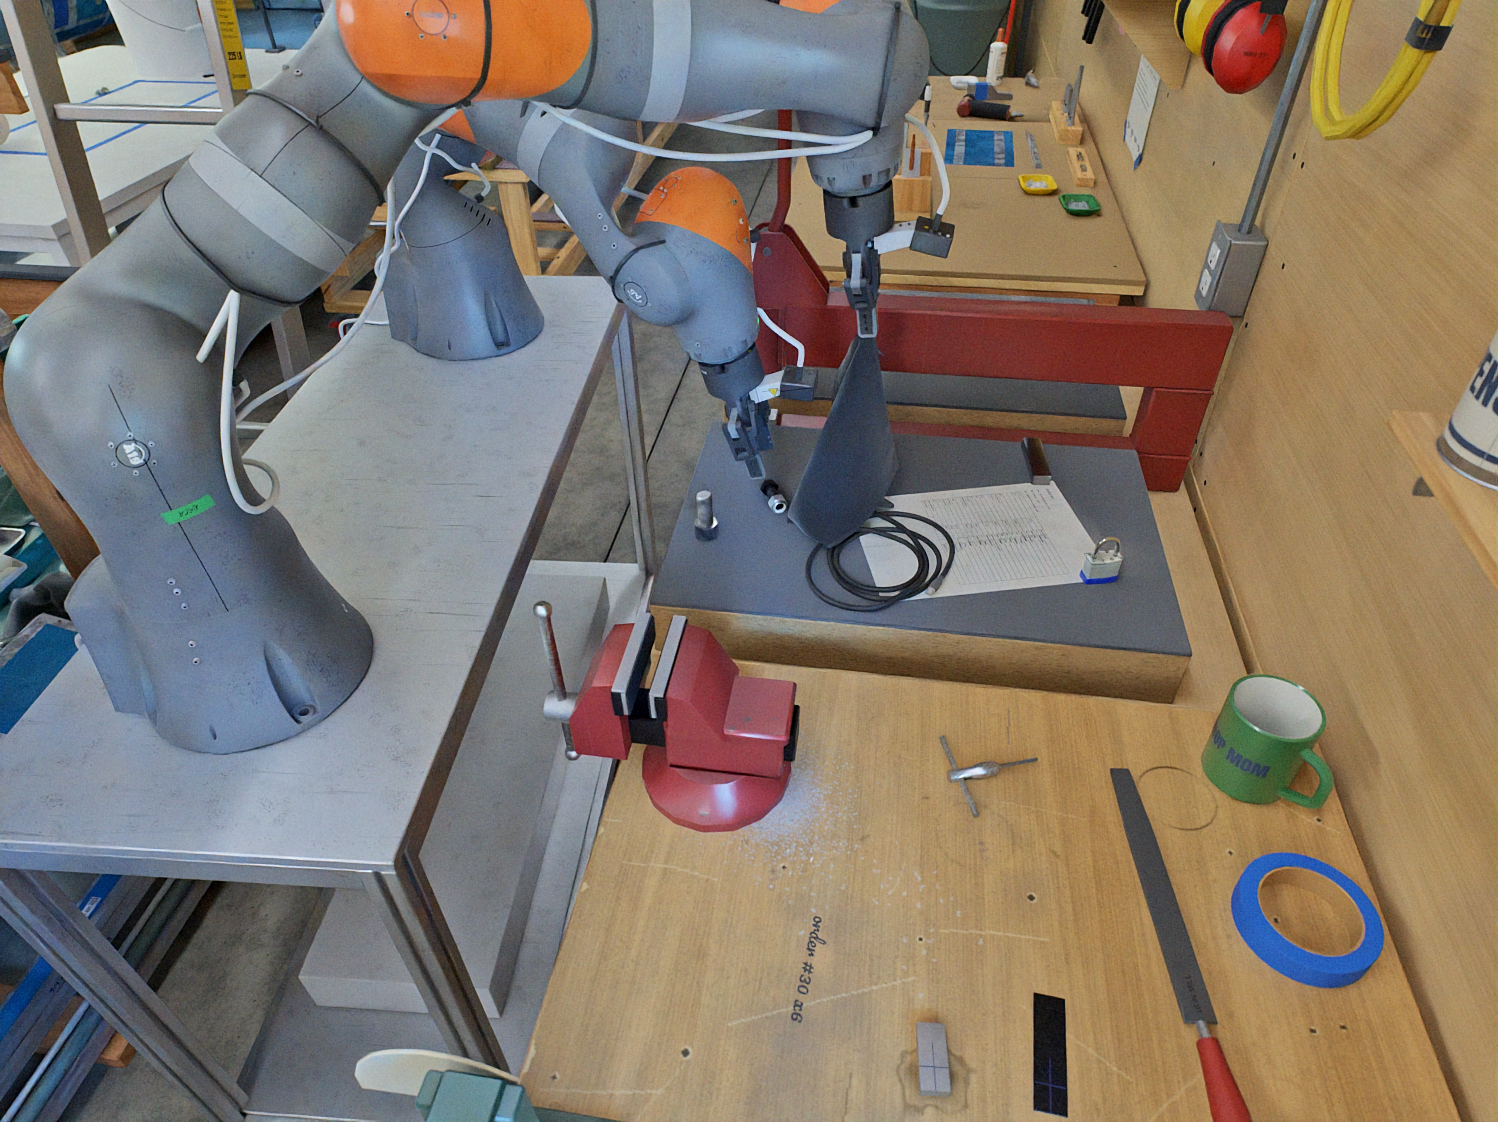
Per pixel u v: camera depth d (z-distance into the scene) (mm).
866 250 1021
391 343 1687
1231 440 1323
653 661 1066
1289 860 832
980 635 1109
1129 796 909
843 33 835
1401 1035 742
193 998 1694
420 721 1018
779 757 867
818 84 851
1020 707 1004
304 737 1005
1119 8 1648
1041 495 1309
